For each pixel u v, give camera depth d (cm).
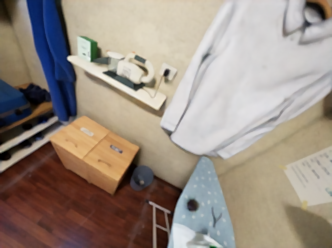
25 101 79.4
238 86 43.4
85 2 55.3
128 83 59.7
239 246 55.2
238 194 74.0
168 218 117.0
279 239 42.9
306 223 38.3
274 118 42.5
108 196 110.4
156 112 83.5
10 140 86.4
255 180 68.3
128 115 94.4
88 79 85.8
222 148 60.7
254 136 49.6
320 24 25.1
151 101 60.6
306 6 25.8
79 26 63.9
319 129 49.6
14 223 71.4
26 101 80.2
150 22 52.8
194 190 63.1
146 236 98.9
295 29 26.9
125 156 88.0
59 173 106.0
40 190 90.9
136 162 136.6
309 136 52.4
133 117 93.9
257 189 64.0
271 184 58.3
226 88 42.8
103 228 91.4
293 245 38.1
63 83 89.0
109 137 94.1
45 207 85.0
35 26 55.8
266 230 48.9
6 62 86.6
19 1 65.3
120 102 89.0
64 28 67.4
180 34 52.1
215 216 56.4
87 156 76.0
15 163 95.3
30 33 77.6
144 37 57.5
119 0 50.8
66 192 98.2
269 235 46.8
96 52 64.7
